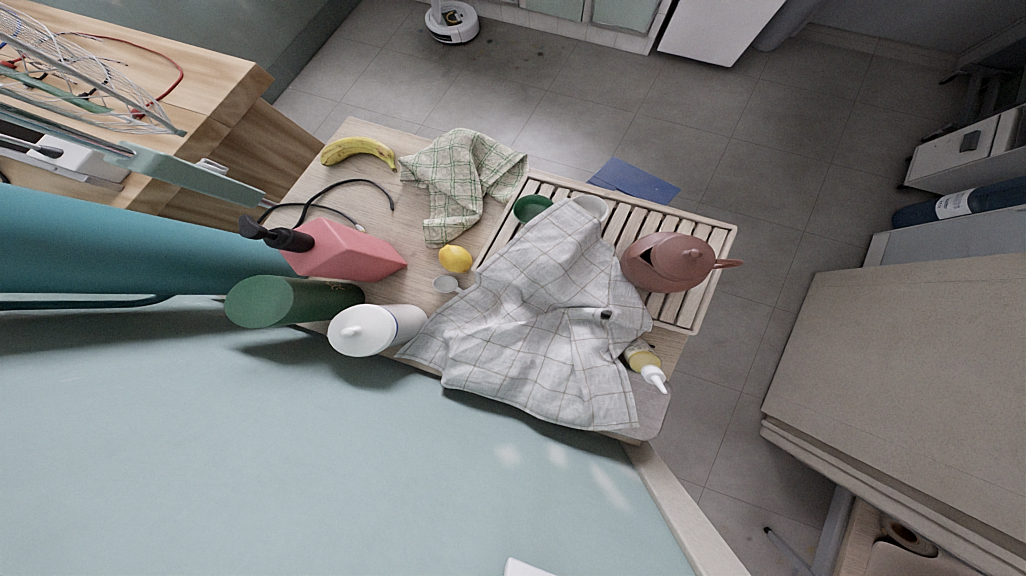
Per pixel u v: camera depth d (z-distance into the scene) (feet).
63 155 1.405
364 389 0.932
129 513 0.394
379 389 0.964
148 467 0.464
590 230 1.013
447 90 4.345
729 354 3.458
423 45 4.533
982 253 2.622
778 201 3.854
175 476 0.464
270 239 0.788
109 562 0.340
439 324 1.221
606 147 4.082
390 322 0.918
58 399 0.535
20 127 1.502
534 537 0.570
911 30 4.154
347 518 0.486
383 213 1.338
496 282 1.169
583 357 0.980
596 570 0.541
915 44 4.294
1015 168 2.993
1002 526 1.583
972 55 4.072
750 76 4.279
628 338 1.047
